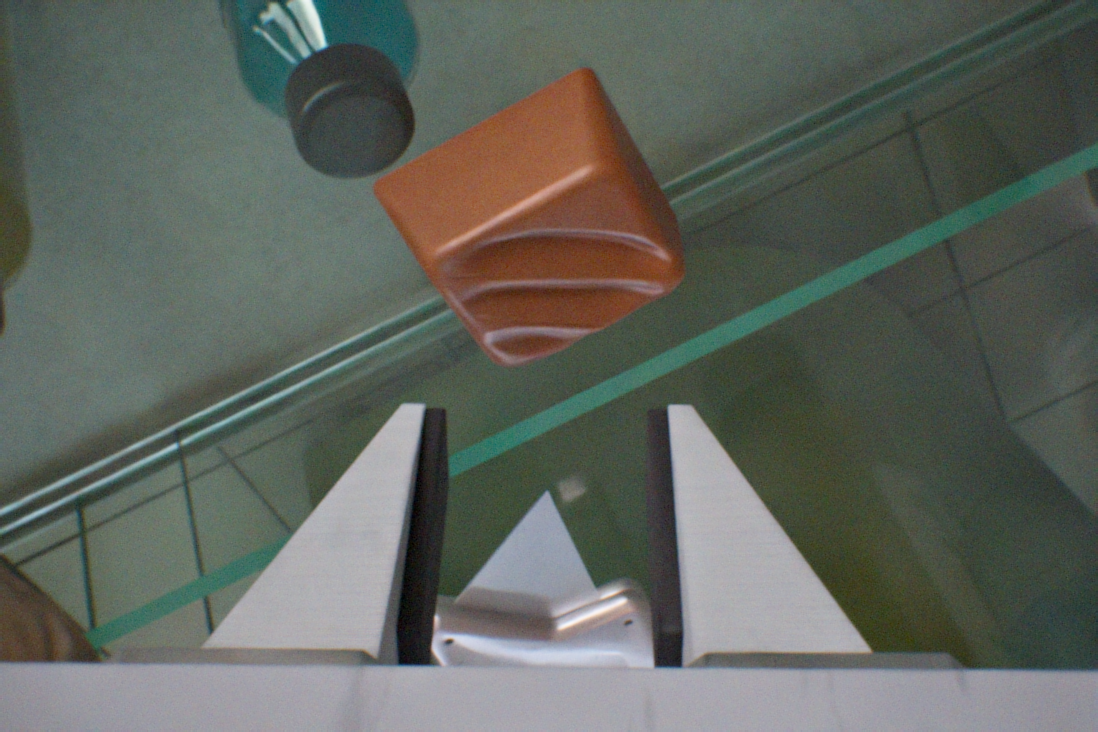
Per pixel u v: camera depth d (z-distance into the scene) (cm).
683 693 10.3
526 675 10.4
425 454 16.5
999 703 10.2
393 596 14.3
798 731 10.0
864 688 10.3
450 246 19.2
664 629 14.5
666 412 17.1
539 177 19.2
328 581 14.2
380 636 13.4
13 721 10.1
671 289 20.6
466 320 20.0
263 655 12.6
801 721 10.1
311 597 14.0
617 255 20.0
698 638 13.4
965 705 10.2
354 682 10.4
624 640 24.8
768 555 14.5
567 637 24.4
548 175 19.2
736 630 13.5
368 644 13.3
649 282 20.3
